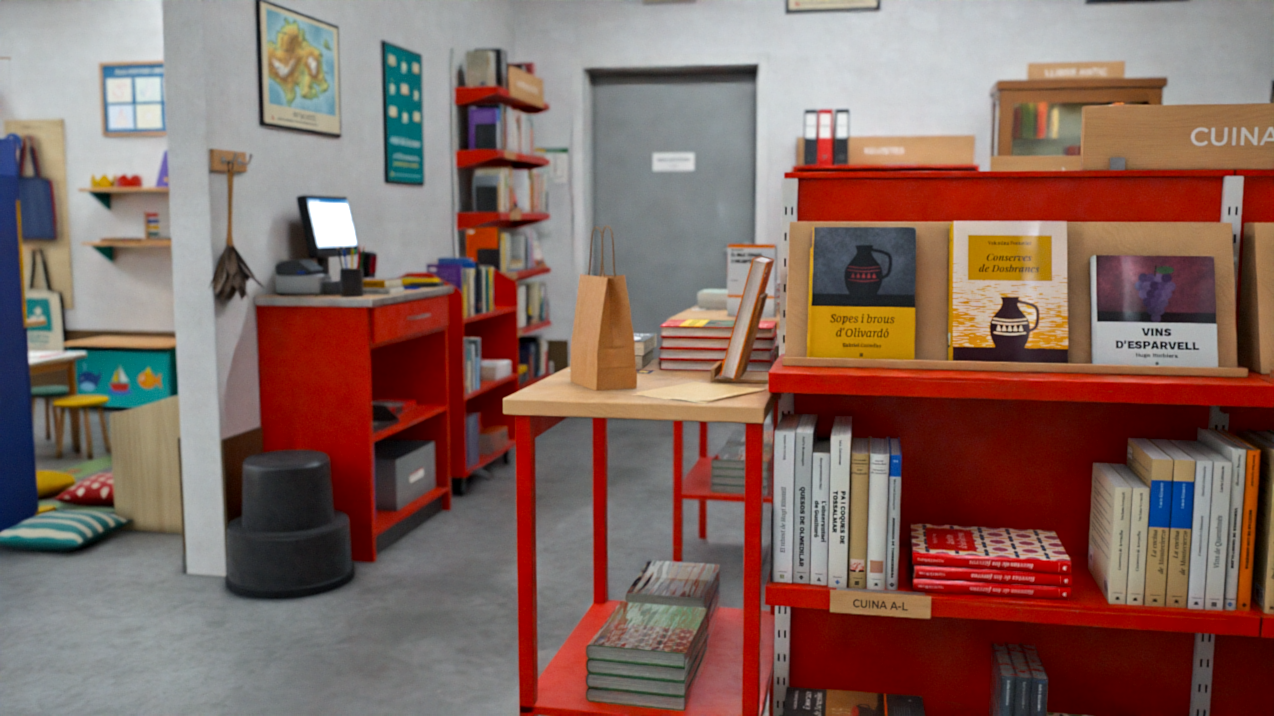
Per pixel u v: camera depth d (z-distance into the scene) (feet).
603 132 23.246
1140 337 6.441
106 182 24.412
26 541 13.779
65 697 9.626
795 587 6.592
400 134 17.292
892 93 21.532
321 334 13.266
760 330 7.926
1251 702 7.091
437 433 15.779
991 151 21.111
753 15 21.883
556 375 7.795
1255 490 6.091
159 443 14.615
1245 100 20.316
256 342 13.457
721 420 6.544
